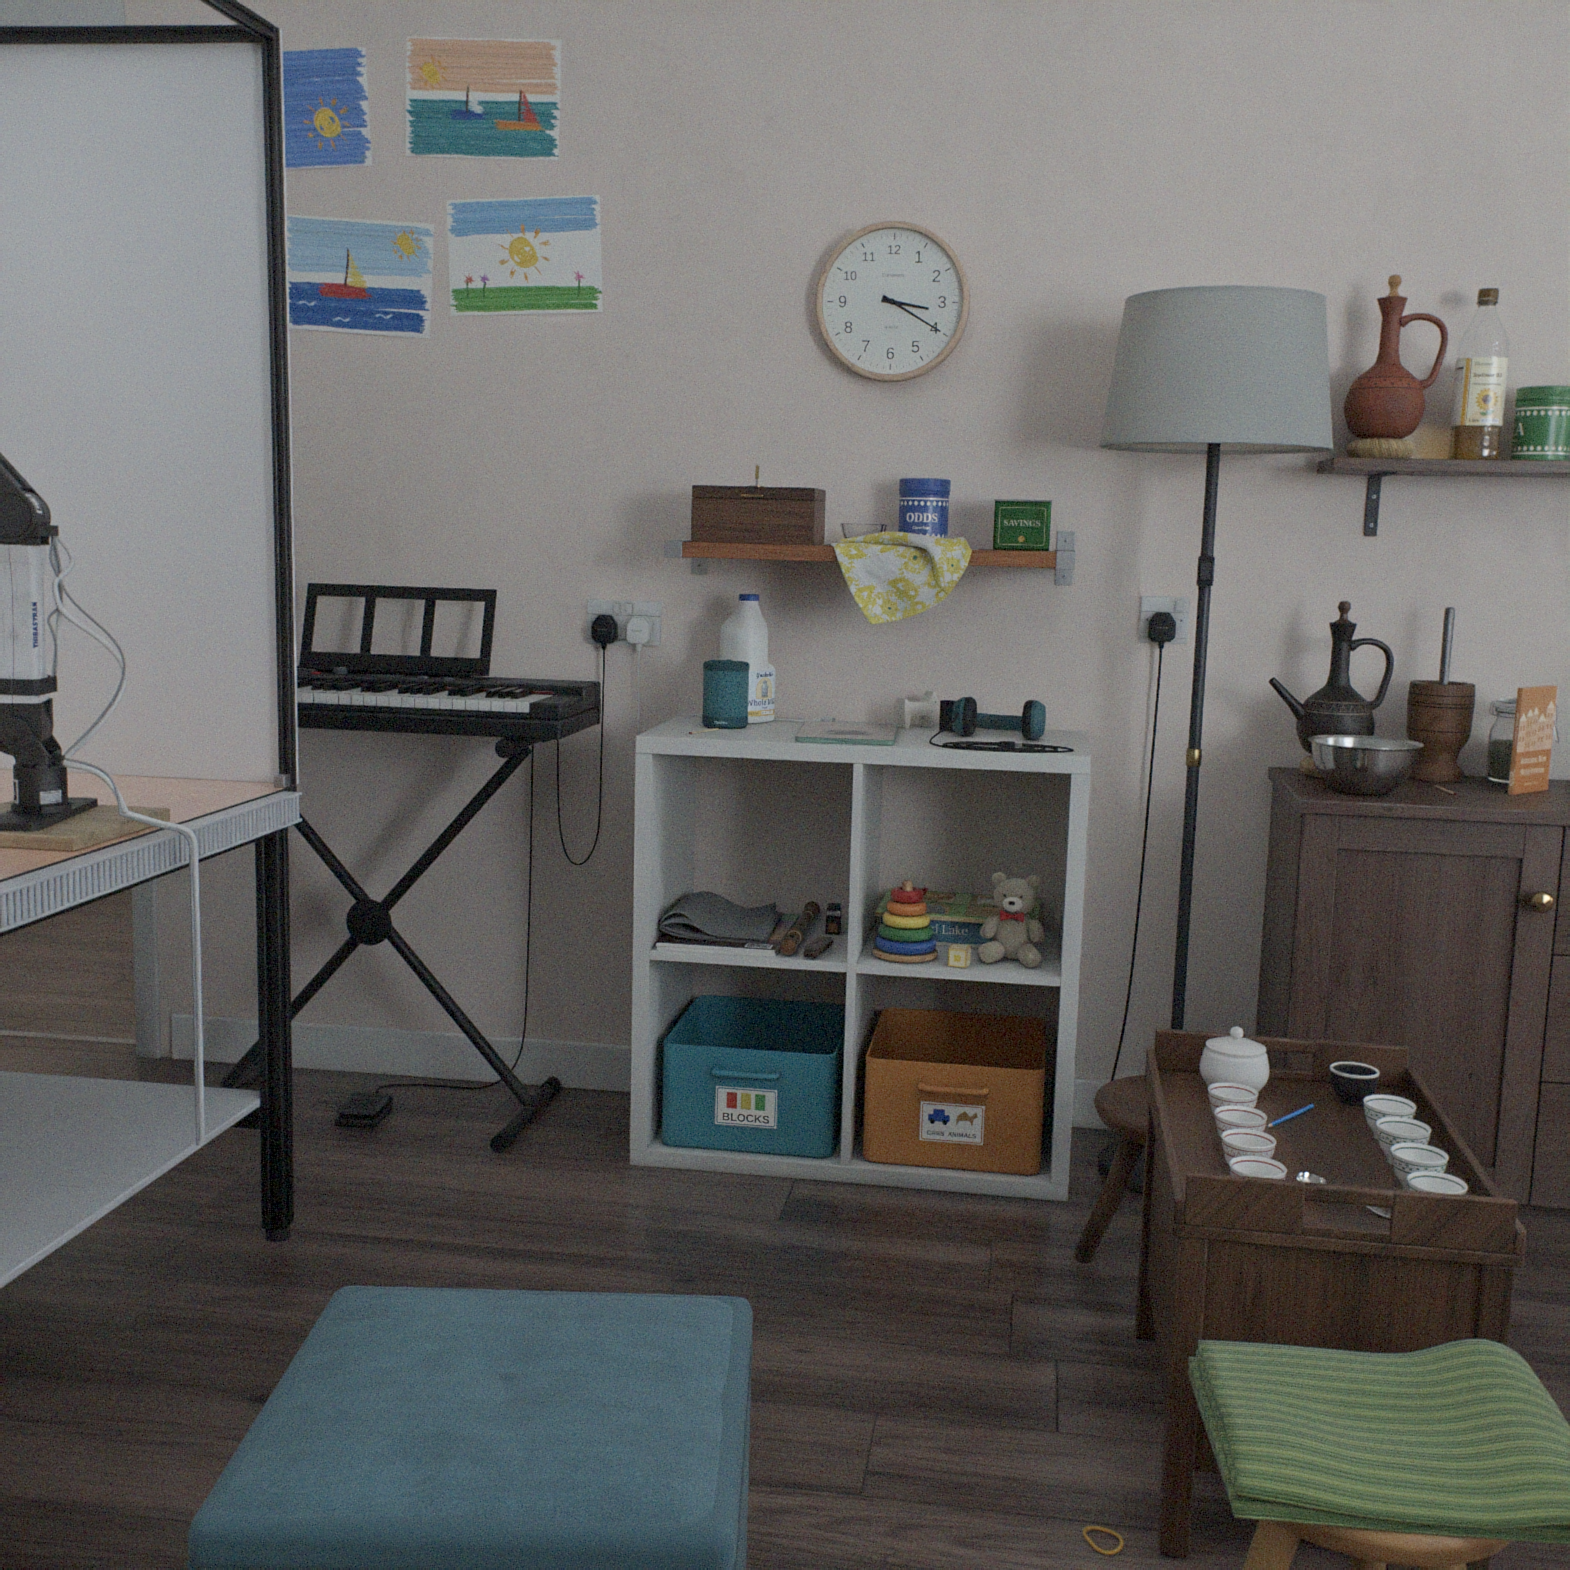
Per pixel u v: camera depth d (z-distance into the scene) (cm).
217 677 260.0
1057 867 322.2
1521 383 297.7
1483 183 294.1
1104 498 311.1
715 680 302.5
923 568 293.2
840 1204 287.3
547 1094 332.2
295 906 347.0
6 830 207.1
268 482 254.2
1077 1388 228.0
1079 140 302.9
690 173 313.9
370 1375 149.6
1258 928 318.2
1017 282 307.9
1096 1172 305.0
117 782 257.7
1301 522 306.5
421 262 323.6
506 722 298.5
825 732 295.0
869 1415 219.6
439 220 322.2
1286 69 296.2
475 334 324.3
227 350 252.2
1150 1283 233.6
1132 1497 202.9
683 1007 327.6
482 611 332.0
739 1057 298.9
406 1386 147.1
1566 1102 274.2
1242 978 320.0
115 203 251.7
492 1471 135.7
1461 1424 162.6
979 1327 244.5
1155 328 273.4
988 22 302.3
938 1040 326.7
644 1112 300.4
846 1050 293.4
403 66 319.0
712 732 298.5
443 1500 132.8
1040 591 315.2
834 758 286.0
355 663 326.2
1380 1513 150.9
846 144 309.0
